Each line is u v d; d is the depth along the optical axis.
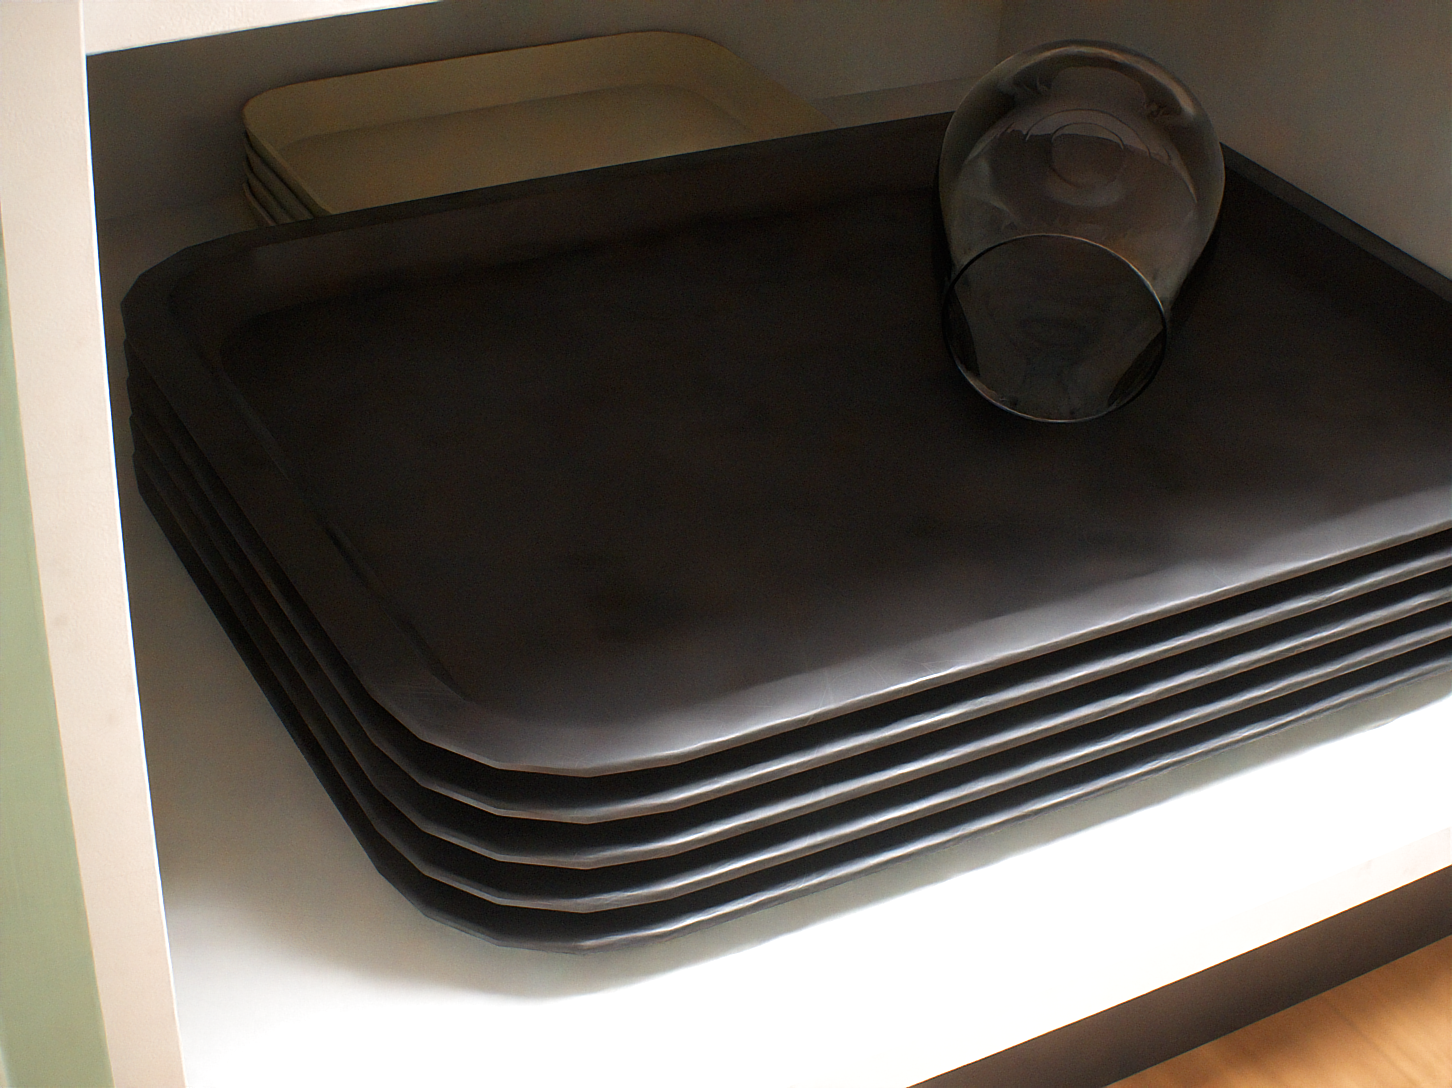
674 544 0.621
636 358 0.709
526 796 0.523
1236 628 0.600
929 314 0.747
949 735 0.575
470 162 0.888
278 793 0.611
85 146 0.334
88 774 0.391
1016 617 0.573
